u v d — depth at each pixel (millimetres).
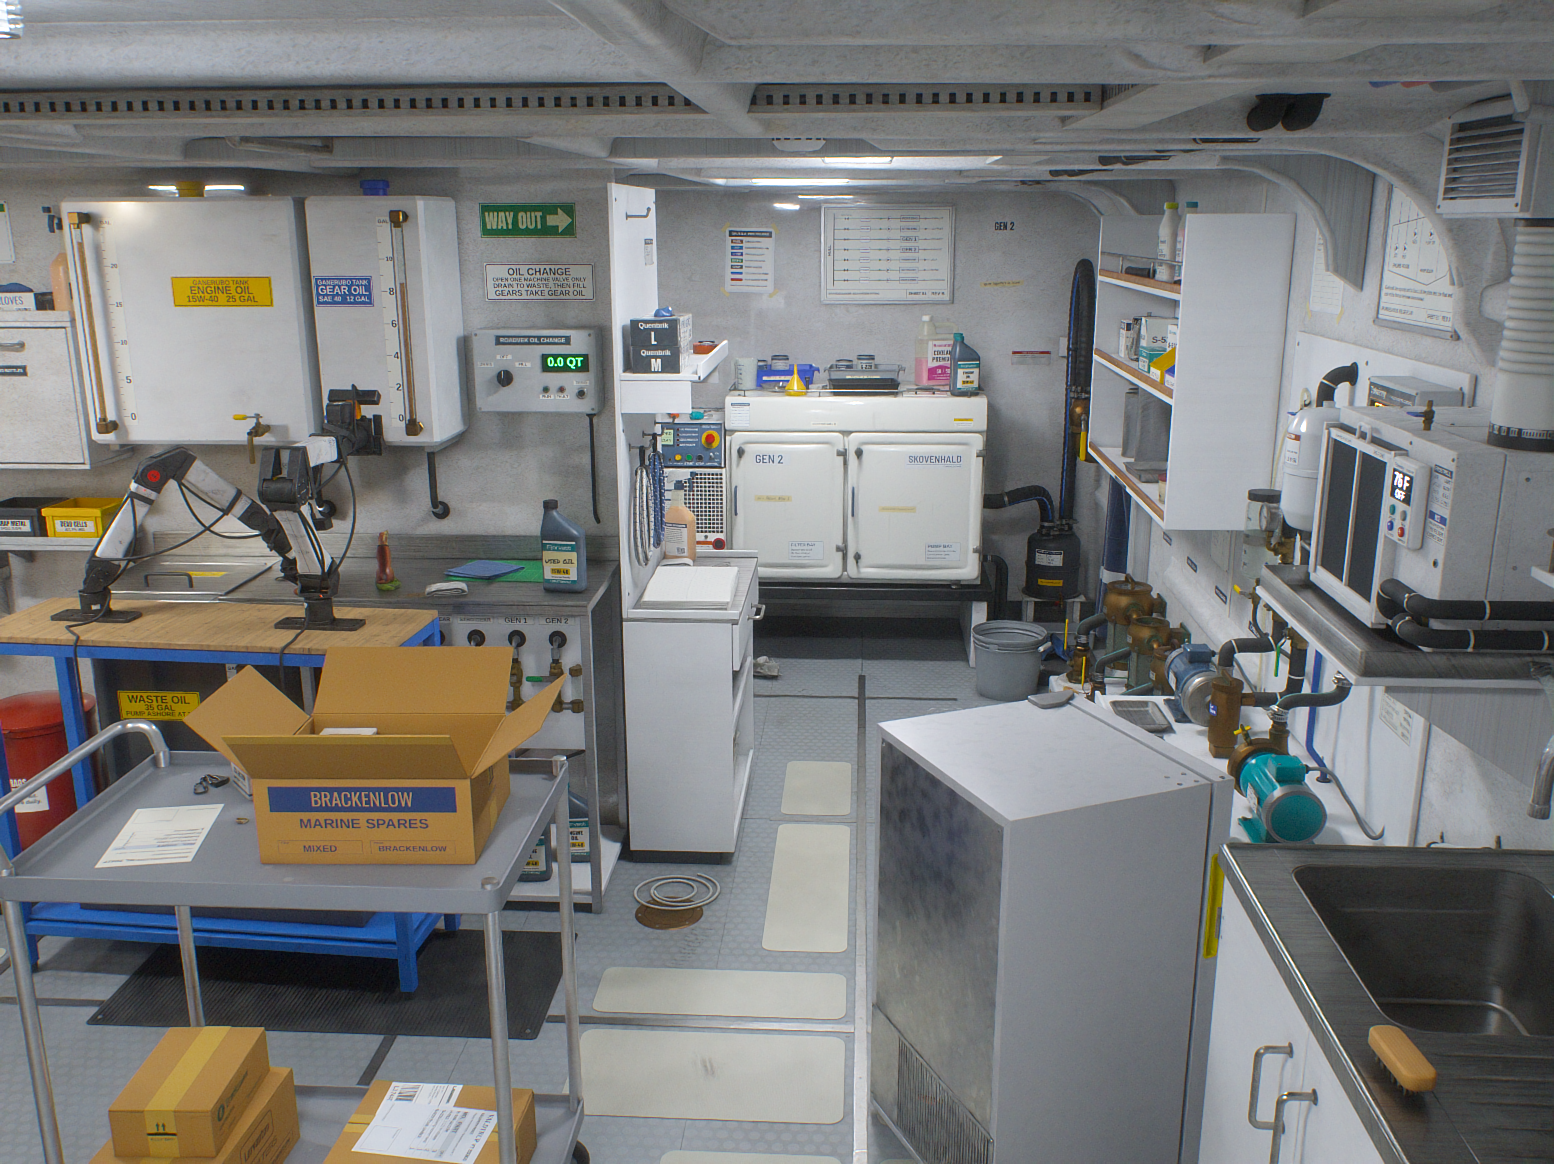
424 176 3623
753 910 3659
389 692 2327
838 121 1977
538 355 3617
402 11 1095
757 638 6043
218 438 3542
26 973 2051
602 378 3714
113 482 3908
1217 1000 2040
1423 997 1967
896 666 5656
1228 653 3290
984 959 2313
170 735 3613
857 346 6034
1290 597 2308
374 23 1141
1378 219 2874
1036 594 5973
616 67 1178
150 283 3446
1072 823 2235
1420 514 2002
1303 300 3356
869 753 4734
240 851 2127
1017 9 894
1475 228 2281
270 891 1978
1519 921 1915
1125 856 2297
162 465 3204
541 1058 3016
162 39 1186
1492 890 1926
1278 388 3530
